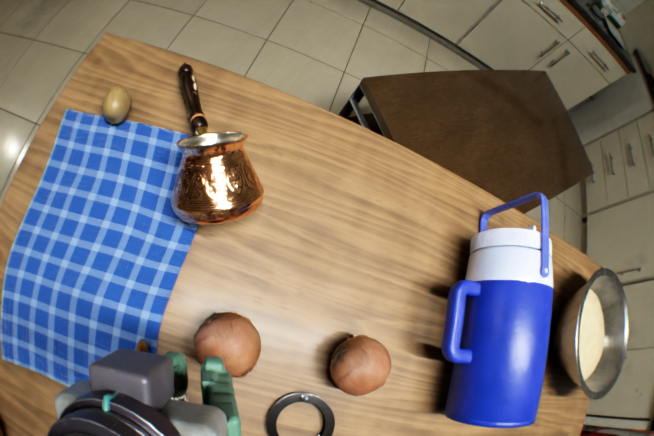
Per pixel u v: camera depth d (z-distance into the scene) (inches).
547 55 62.80
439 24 67.76
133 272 15.28
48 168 14.60
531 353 14.92
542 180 49.39
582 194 80.51
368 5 70.34
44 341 12.76
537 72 57.99
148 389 4.78
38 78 43.64
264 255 17.61
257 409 15.67
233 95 19.03
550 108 56.04
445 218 21.62
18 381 11.57
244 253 17.32
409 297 19.59
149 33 52.51
